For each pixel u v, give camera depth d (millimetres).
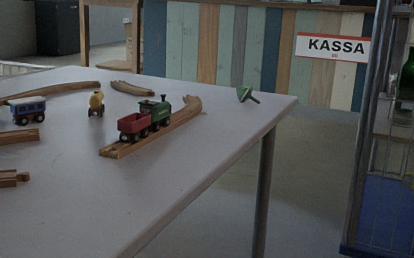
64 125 921
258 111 1086
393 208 1798
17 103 884
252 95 1243
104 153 764
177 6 3966
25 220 556
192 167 738
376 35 1325
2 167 707
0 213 569
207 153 802
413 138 1380
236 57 3844
